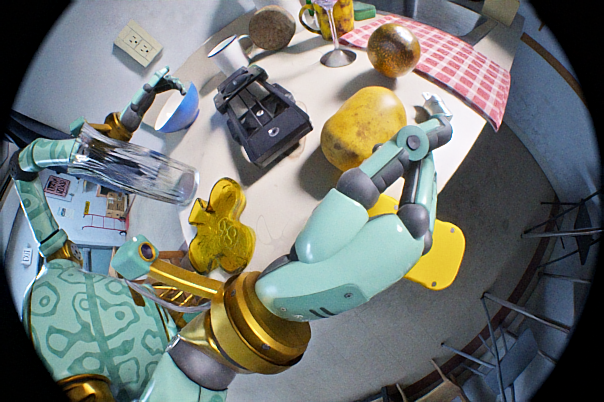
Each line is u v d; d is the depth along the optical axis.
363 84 0.183
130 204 2.582
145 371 0.099
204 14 0.190
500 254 0.561
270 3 0.185
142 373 0.091
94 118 0.173
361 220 0.053
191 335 0.058
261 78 0.215
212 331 0.059
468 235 0.706
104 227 2.022
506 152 0.627
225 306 0.061
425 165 0.055
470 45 0.120
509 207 0.580
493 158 0.685
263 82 0.208
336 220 0.054
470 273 0.644
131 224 2.354
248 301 0.061
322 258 0.055
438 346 0.588
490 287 0.543
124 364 0.072
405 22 0.176
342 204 0.054
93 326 0.064
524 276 0.401
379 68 0.145
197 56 0.268
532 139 0.422
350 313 0.876
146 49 0.164
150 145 0.368
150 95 0.167
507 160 0.620
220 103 0.221
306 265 0.058
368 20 0.216
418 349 0.640
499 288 0.503
